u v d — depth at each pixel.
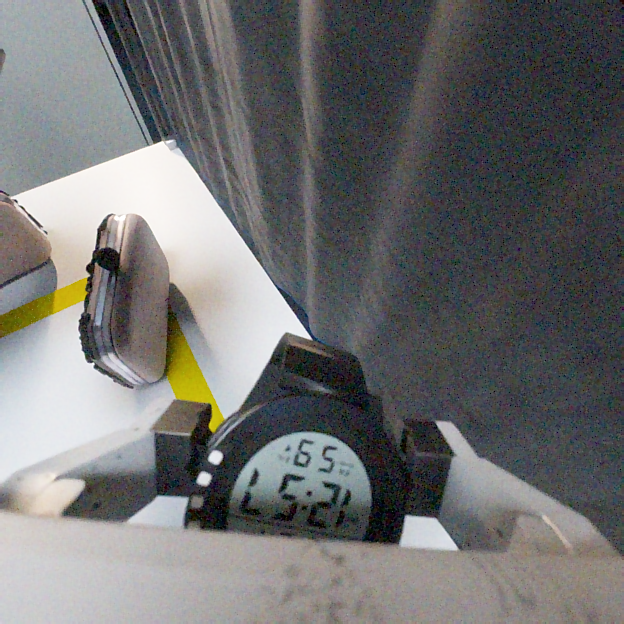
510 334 0.138
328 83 0.163
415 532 0.318
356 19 0.134
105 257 0.317
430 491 0.076
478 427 0.203
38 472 0.057
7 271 0.458
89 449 0.064
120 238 0.356
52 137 1.067
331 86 0.163
